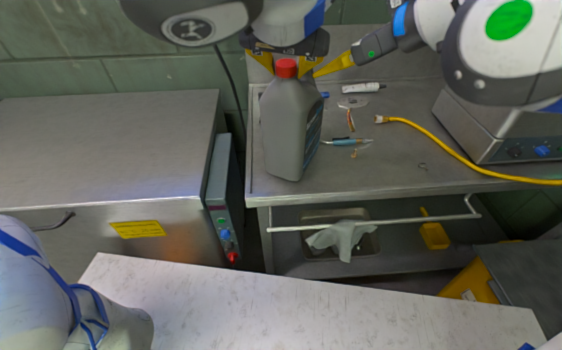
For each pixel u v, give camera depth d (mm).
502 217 1327
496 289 808
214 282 664
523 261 866
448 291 1100
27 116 856
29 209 598
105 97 936
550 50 148
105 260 708
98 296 447
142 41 904
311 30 288
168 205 625
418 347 563
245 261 1435
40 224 657
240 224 916
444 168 705
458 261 1174
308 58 391
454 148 761
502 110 606
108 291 651
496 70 168
